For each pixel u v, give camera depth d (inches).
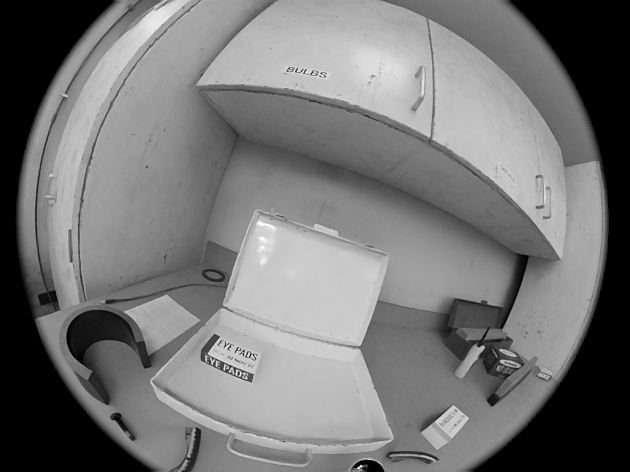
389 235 23.63
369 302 15.34
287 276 15.27
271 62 10.21
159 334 7.90
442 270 23.22
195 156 17.09
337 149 18.25
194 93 12.25
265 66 10.23
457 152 9.65
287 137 19.10
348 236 23.88
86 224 5.53
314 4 10.01
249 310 14.22
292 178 24.16
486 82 9.20
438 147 10.21
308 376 10.17
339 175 23.89
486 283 22.66
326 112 11.85
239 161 24.49
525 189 9.16
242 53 10.33
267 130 18.45
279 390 8.07
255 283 14.85
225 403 5.54
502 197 10.22
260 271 15.14
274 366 10.31
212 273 21.60
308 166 24.06
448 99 9.61
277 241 15.87
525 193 9.16
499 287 22.40
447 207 20.95
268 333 12.94
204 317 12.68
